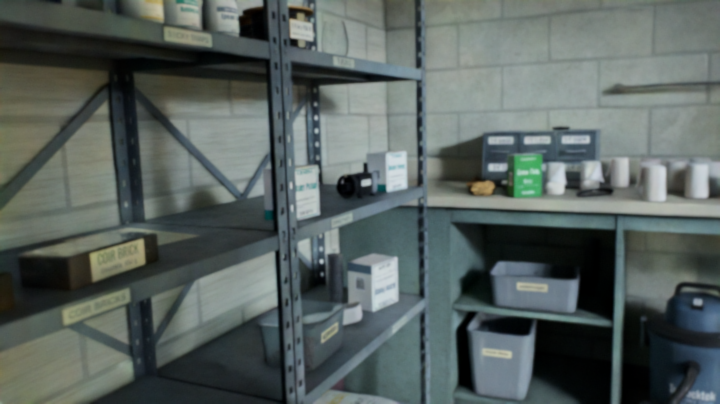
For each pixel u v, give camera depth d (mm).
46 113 1304
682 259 2514
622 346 2499
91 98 1407
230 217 1546
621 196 2165
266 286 2085
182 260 1070
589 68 2568
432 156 2922
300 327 1381
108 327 1474
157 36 955
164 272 987
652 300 2586
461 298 2451
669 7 2411
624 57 2505
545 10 2610
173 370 1588
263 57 1223
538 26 2632
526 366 2328
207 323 1811
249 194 1977
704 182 2046
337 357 1644
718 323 2134
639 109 2506
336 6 2474
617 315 2112
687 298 2224
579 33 2564
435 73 2858
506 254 2831
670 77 2442
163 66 1401
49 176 1315
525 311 2265
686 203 1958
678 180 2255
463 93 2814
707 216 1956
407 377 2500
